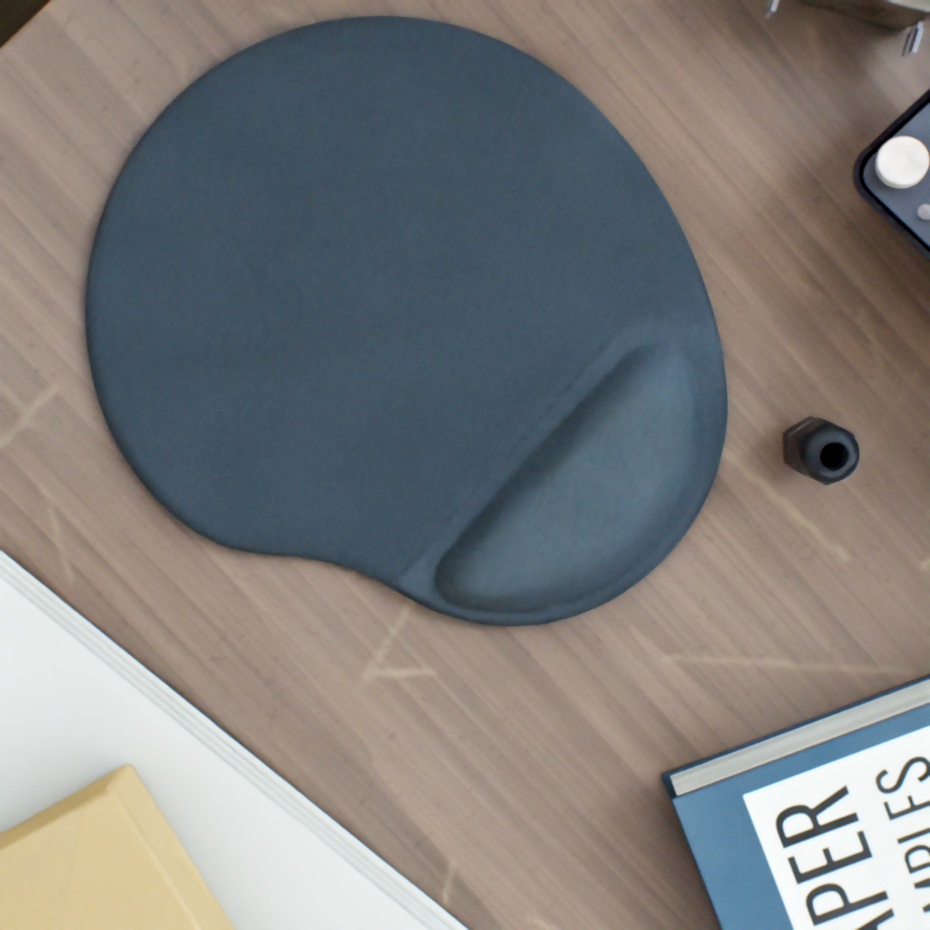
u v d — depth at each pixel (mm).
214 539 452
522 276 441
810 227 446
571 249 440
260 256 439
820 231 446
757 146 443
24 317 446
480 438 448
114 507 454
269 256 439
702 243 446
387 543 452
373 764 467
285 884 464
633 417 433
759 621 463
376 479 449
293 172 436
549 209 439
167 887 436
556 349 444
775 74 440
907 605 463
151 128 435
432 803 469
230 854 462
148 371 443
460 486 450
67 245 443
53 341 447
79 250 444
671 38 438
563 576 442
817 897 450
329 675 463
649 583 460
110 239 438
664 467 437
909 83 441
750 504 457
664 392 433
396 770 467
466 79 433
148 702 455
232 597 459
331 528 451
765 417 454
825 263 448
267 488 449
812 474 423
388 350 444
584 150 437
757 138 442
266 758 466
